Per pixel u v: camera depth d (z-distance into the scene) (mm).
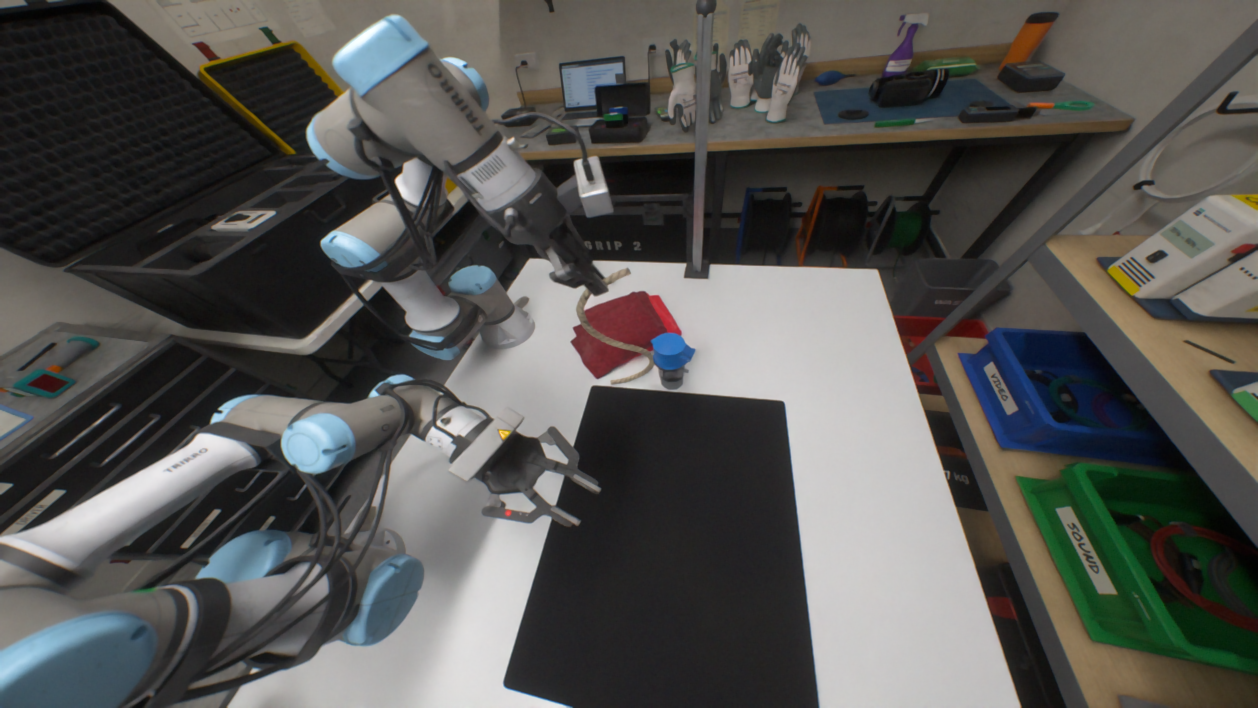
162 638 232
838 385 655
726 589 474
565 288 948
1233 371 480
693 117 1322
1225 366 497
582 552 525
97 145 1039
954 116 1168
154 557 928
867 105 1318
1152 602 516
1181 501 667
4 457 714
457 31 1721
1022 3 1305
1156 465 735
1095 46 1170
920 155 1796
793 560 485
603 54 1687
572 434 659
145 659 216
